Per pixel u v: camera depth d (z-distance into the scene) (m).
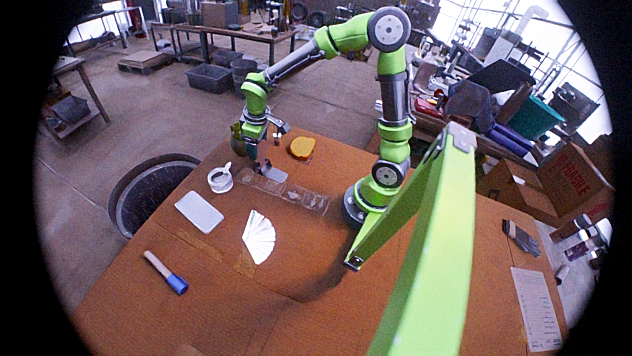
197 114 2.244
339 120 2.663
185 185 0.604
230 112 2.371
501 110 1.118
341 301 0.476
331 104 2.928
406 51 2.490
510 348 0.428
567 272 0.619
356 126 2.644
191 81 2.538
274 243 0.544
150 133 1.910
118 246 1.155
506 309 0.508
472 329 0.462
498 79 1.202
